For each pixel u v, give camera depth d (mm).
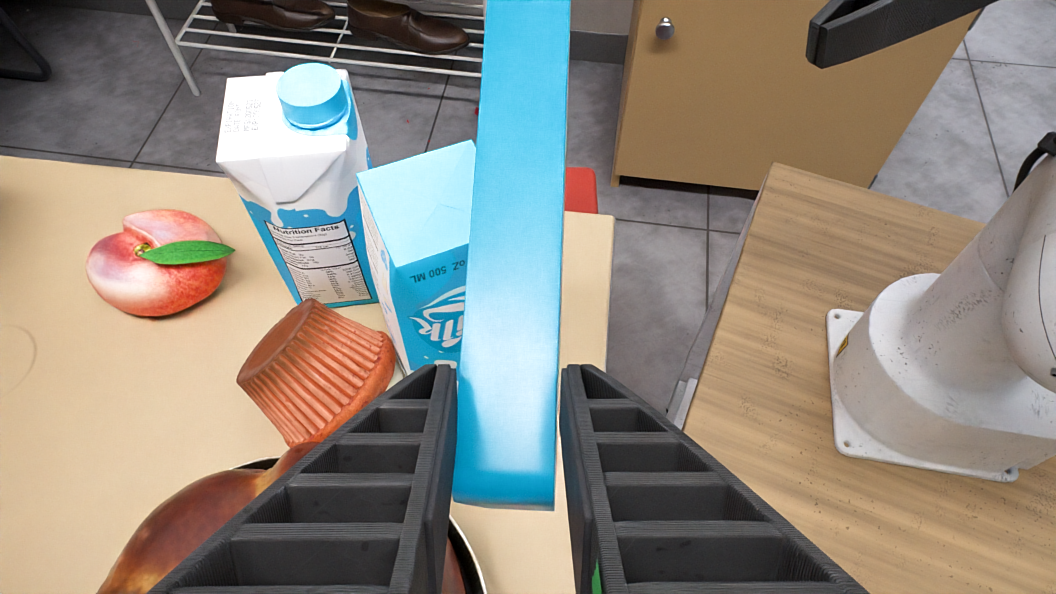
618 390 117
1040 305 297
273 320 426
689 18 1068
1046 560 486
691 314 1270
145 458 380
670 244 1356
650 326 1257
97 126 1524
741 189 1431
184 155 1479
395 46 1671
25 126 1523
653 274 1318
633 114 1243
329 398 331
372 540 83
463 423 128
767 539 84
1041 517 502
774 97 1168
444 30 1429
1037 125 1529
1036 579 480
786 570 84
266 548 83
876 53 1072
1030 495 511
